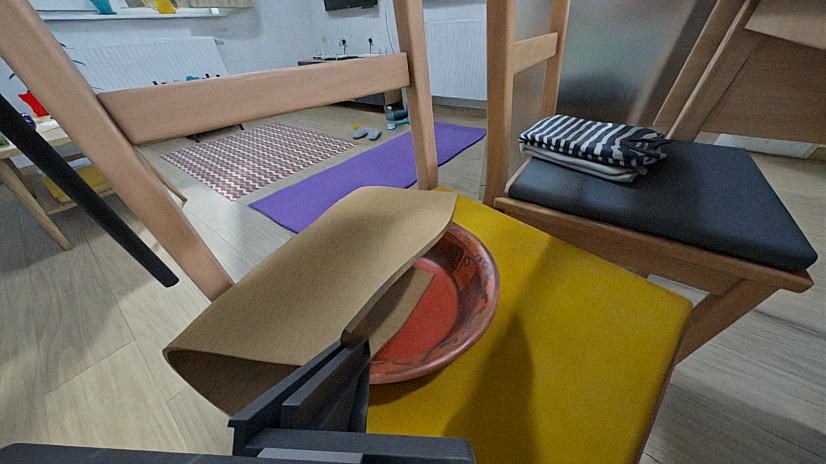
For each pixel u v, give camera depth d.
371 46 2.692
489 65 0.385
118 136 0.224
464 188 1.385
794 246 0.319
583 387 0.211
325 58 2.832
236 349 0.153
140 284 0.961
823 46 0.240
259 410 0.062
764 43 0.535
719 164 0.493
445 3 2.079
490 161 0.469
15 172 1.467
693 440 0.531
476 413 0.201
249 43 2.590
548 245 0.345
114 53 1.899
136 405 0.639
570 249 0.337
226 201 1.416
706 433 0.538
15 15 0.176
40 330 0.827
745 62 0.514
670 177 0.465
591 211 0.421
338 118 2.632
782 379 0.607
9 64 0.181
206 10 2.363
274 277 0.187
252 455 0.057
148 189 0.247
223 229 1.210
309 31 2.995
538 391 0.211
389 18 2.419
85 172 1.355
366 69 0.351
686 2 0.612
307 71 0.308
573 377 0.218
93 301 0.909
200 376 0.161
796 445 0.517
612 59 0.719
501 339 0.247
